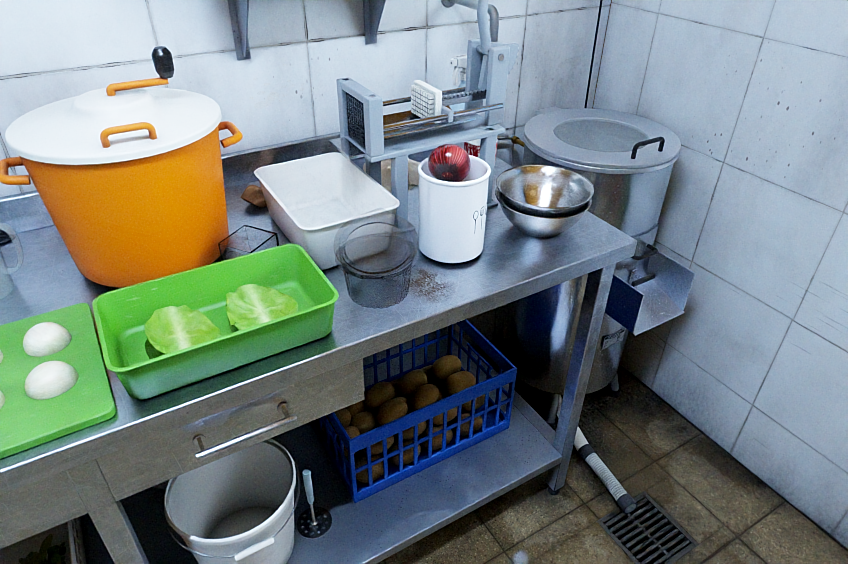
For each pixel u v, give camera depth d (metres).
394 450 1.604
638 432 1.994
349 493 1.550
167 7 1.220
